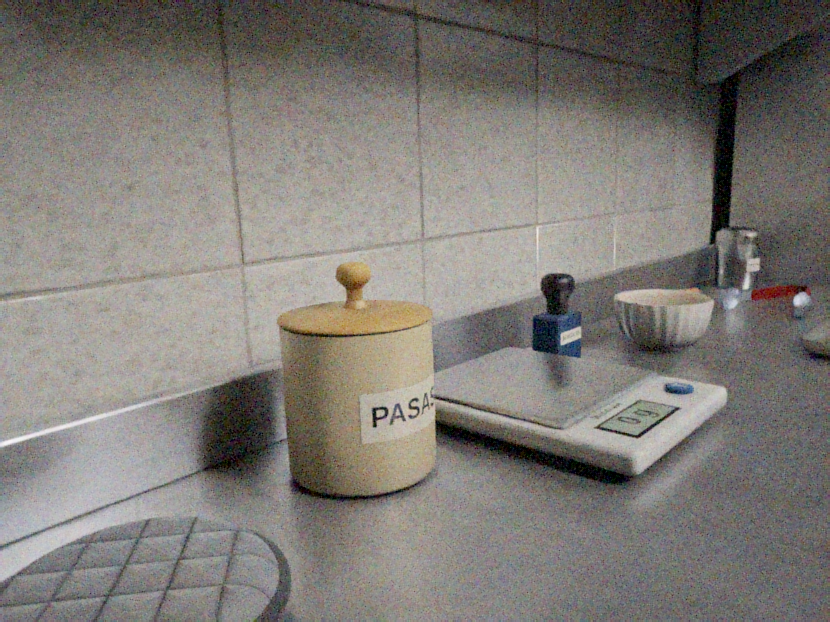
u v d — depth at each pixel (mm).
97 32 404
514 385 539
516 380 552
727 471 439
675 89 1044
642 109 965
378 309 432
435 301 666
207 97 462
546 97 776
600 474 441
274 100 502
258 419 497
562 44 790
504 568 339
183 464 455
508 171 735
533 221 783
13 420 392
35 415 401
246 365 508
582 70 830
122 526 339
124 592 284
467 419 500
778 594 311
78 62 398
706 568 333
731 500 400
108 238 422
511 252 756
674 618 297
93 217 414
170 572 297
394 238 614
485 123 696
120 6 412
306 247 539
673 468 446
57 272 402
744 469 441
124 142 423
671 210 1086
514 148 739
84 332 417
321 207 546
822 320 774
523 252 774
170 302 457
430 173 641
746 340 768
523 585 325
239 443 487
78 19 395
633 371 565
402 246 623
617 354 728
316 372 404
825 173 1083
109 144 416
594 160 876
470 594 319
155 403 435
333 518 396
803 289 1009
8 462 374
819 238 1104
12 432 384
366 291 594
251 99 488
